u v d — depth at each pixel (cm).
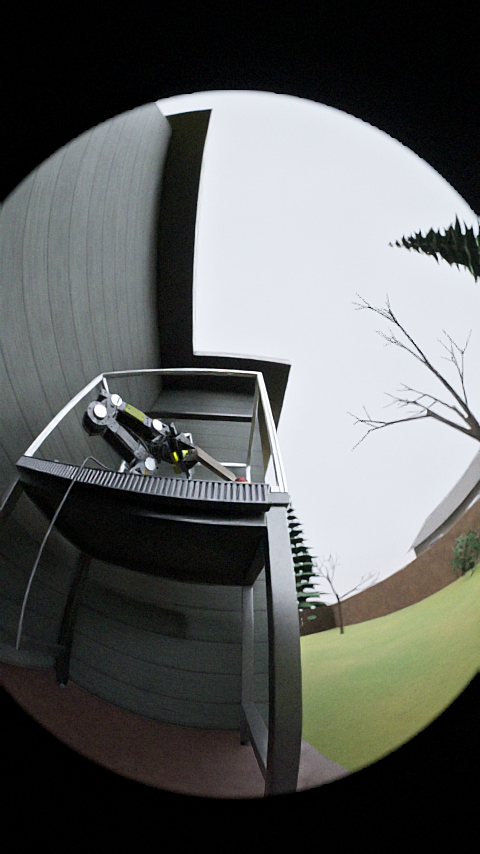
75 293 57.8
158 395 208.4
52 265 35.3
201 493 35.5
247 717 22.7
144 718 25.2
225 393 222.4
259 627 68.2
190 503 35.3
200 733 23.8
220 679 48.6
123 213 60.5
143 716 26.2
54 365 58.5
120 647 50.8
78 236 40.1
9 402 35.8
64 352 63.3
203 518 36.0
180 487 36.2
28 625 24.9
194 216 107.4
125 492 34.5
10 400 36.2
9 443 37.4
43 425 56.9
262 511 36.5
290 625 22.2
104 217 48.2
